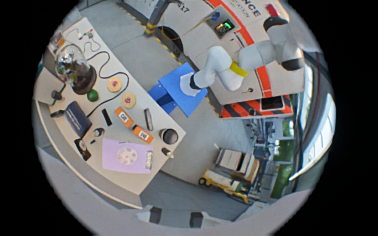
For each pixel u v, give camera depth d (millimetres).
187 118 1559
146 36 1187
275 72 810
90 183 124
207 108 1874
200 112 1746
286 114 807
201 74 466
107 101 281
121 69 319
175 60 1519
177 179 1216
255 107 1430
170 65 1451
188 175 1465
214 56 342
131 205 188
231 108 1958
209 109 1909
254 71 1081
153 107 400
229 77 362
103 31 701
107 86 274
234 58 1157
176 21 1092
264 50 192
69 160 98
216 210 517
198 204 571
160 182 703
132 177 301
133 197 244
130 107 329
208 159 1794
